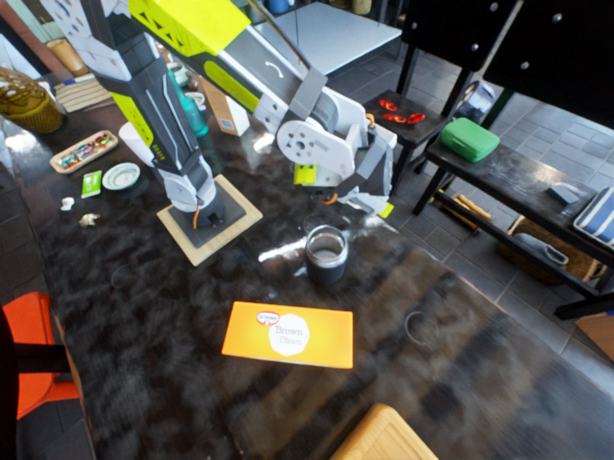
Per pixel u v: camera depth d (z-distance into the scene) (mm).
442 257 1298
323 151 252
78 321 477
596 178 1523
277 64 242
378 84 2186
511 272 1239
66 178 686
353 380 404
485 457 348
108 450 372
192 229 542
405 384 398
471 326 438
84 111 858
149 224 590
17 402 424
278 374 414
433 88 2113
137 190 650
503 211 1433
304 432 372
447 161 1049
